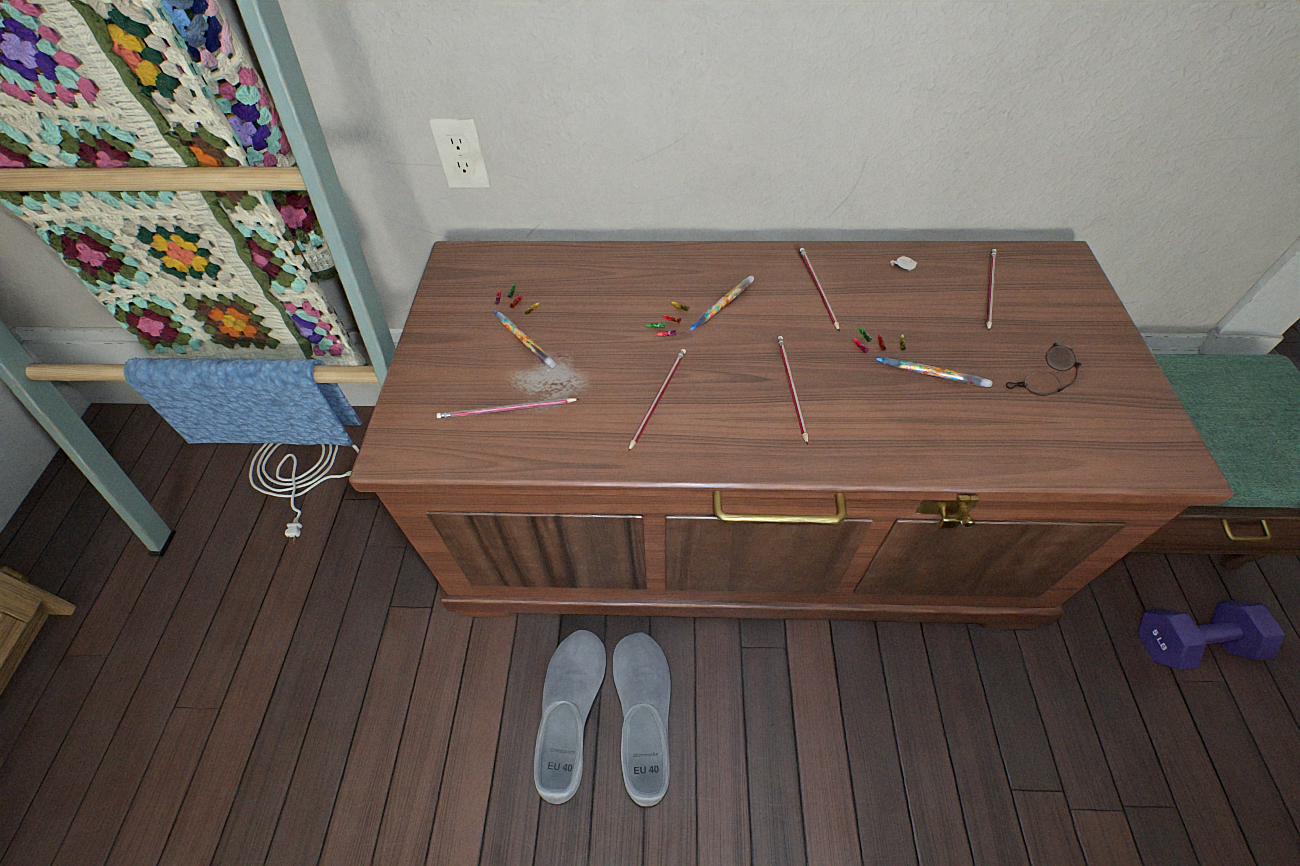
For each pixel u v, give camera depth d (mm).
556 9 848
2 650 1084
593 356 915
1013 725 1076
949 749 1056
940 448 807
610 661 1155
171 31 695
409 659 1166
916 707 1096
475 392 881
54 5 668
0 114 766
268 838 1007
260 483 1399
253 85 836
